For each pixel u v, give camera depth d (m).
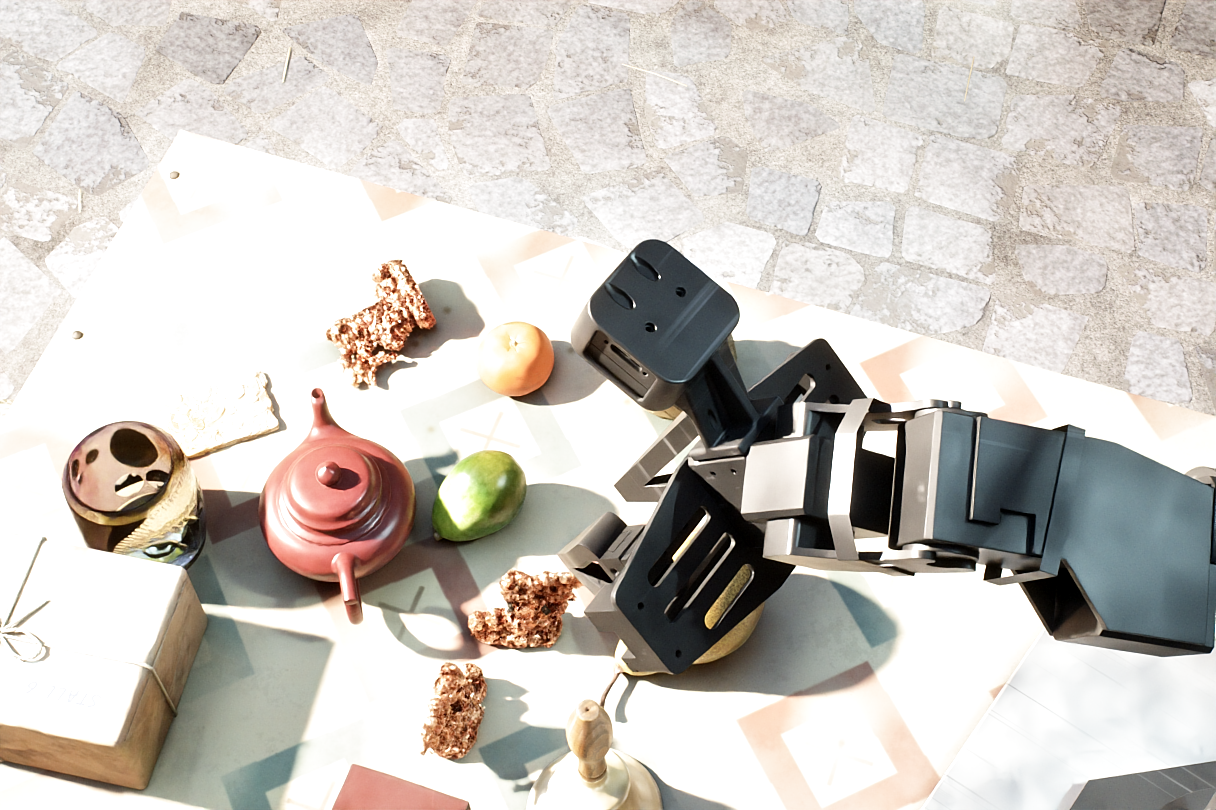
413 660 1.211
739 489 0.711
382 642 1.218
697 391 0.691
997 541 0.640
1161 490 0.658
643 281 0.687
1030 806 1.140
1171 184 2.391
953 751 1.171
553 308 1.353
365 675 1.206
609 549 0.742
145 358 1.338
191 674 1.209
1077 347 2.266
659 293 0.687
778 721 1.184
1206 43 2.515
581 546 0.744
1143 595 0.649
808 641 1.212
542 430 1.299
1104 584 0.646
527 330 1.298
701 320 0.687
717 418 0.703
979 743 1.162
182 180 1.422
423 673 1.206
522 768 1.171
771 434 0.703
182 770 1.175
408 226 1.395
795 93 2.486
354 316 1.331
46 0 2.598
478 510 1.217
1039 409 1.300
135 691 1.123
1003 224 2.366
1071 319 2.286
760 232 2.366
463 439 1.297
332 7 2.584
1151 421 1.293
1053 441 0.649
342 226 1.396
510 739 1.181
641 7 2.569
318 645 1.217
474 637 1.218
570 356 1.331
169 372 1.331
